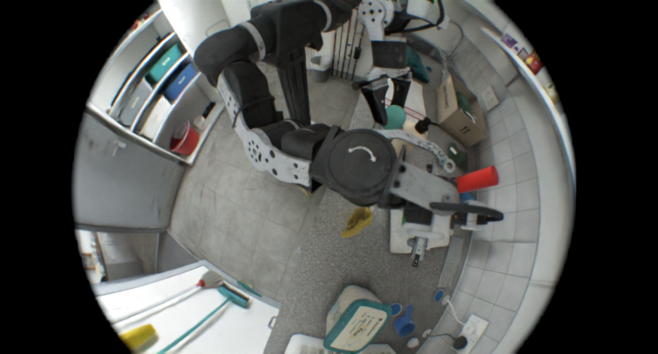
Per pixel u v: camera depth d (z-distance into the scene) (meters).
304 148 0.137
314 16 0.167
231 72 0.142
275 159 0.162
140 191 0.705
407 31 0.102
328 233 0.370
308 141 0.135
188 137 1.125
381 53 0.144
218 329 0.487
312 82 1.556
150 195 0.850
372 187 0.110
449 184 0.093
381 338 0.304
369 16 0.100
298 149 0.141
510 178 0.235
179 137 1.044
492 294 0.166
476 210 0.065
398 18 0.089
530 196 0.136
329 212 0.380
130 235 1.052
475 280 0.265
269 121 0.208
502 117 0.259
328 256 0.359
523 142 0.164
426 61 0.553
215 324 0.512
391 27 0.108
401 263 0.357
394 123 0.233
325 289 0.341
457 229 0.376
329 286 0.343
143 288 0.295
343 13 0.186
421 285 0.342
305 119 0.547
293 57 0.264
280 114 0.210
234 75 0.143
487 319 0.125
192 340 0.282
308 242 0.364
